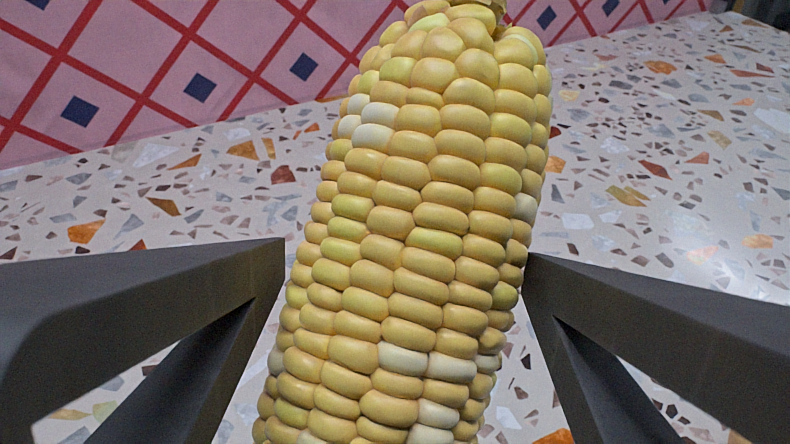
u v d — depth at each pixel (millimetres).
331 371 101
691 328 65
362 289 103
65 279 64
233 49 654
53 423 398
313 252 111
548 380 435
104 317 59
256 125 694
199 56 640
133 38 597
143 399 88
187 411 87
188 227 553
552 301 107
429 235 101
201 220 561
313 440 101
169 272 74
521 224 110
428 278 101
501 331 118
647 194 612
